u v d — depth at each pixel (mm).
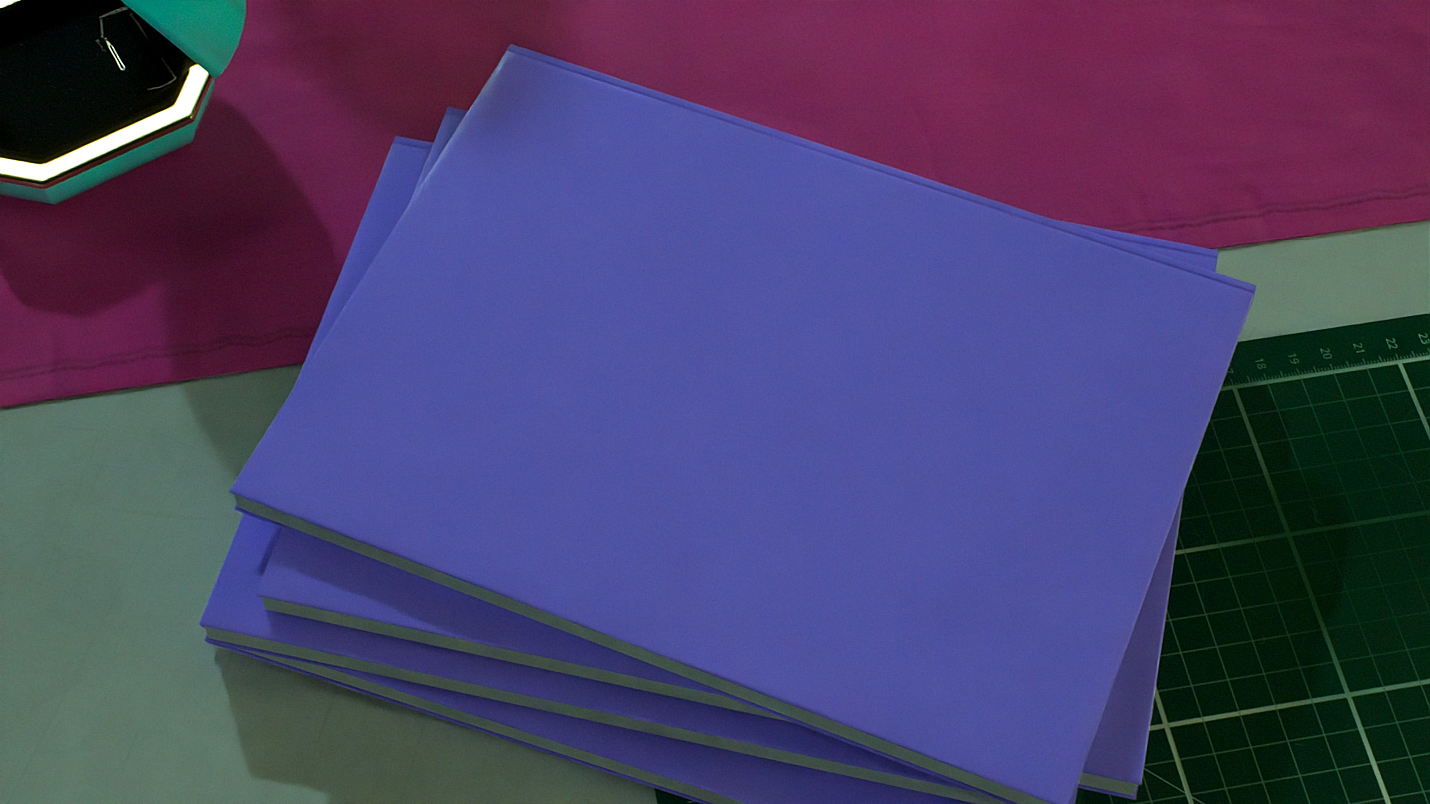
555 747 608
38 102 712
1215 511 654
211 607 613
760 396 629
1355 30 758
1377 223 714
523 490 612
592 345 638
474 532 605
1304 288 701
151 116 703
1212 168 725
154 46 726
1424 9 763
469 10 759
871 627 591
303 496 611
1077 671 584
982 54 750
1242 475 661
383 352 636
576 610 593
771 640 588
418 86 741
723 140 679
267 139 728
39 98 712
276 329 688
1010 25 757
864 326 643
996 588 597
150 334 686
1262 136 732
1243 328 692
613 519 608
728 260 655
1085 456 620
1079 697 580
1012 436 623
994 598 596
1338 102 740
